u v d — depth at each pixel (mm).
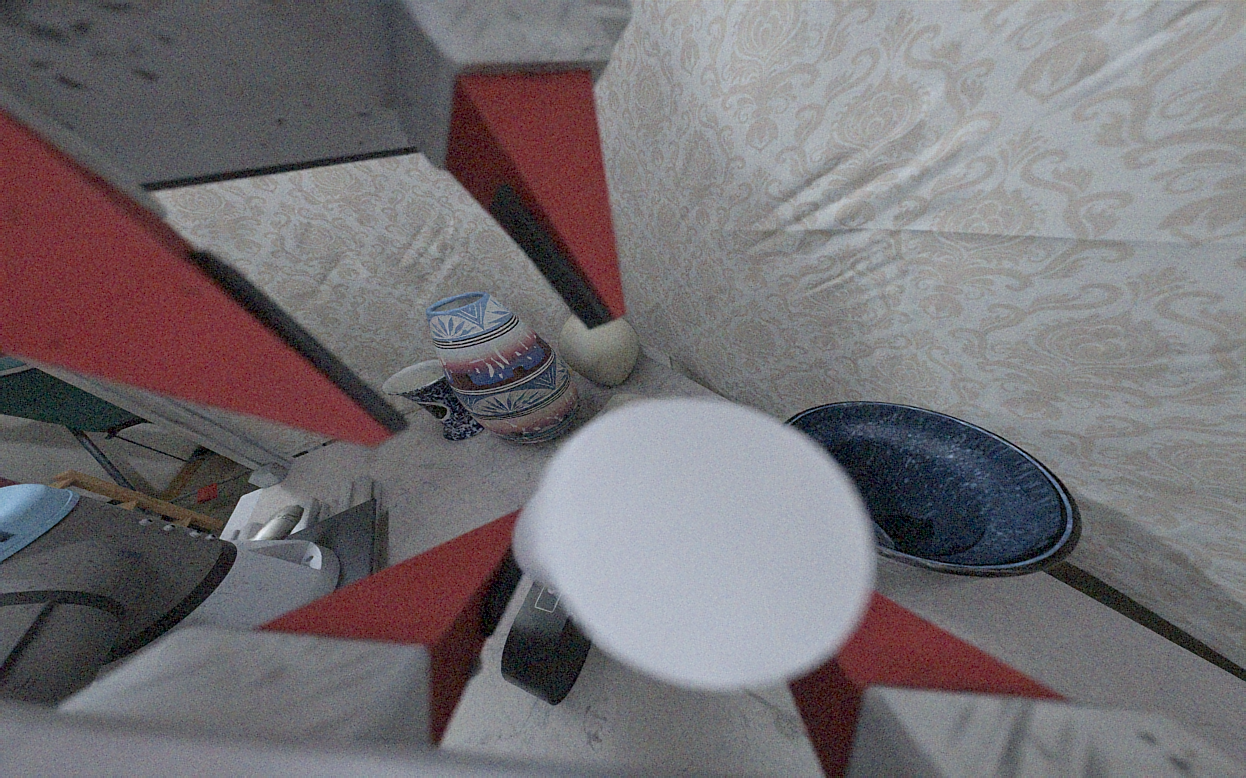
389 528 377
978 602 229
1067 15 122
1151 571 201
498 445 466
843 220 223
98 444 1388
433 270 496
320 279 432
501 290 560
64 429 1321
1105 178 133
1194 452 160
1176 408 155
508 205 53
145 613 206
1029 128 142
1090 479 198
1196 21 104
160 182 58
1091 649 201
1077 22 121
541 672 197
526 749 209
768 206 249
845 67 177
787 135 213
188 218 356
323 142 62
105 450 1395
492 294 557
